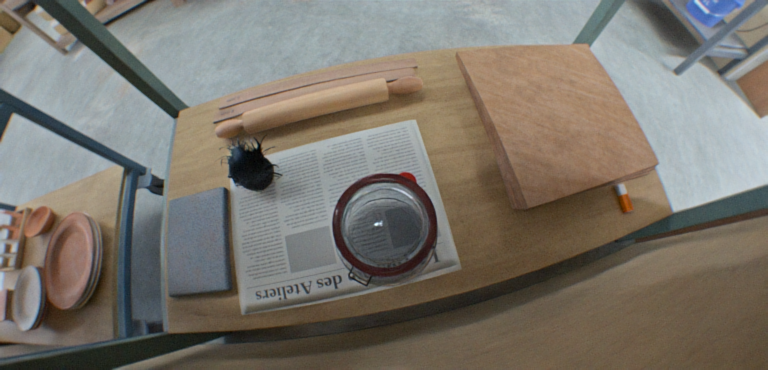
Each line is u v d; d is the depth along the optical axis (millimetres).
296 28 927
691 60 754
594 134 432
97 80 951
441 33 890
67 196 506
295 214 444
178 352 471
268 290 403
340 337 535
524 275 613
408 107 510
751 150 717
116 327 405
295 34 914
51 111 919
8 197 743
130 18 1134
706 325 123
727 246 237
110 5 1059
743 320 101
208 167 482
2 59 1359
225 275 394
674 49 924
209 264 399
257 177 418
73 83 976
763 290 113
